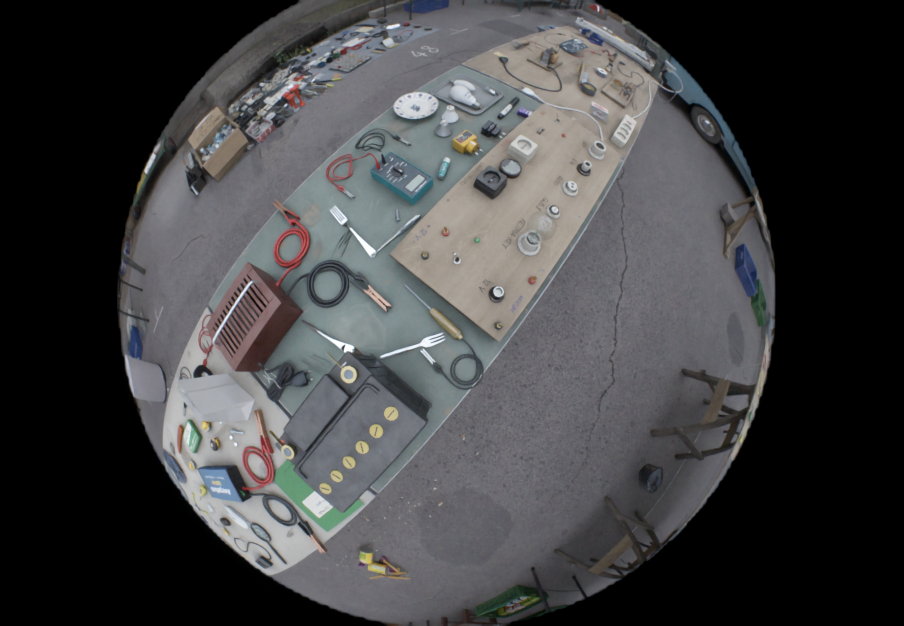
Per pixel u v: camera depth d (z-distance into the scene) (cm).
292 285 61.7
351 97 172.4
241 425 56.5
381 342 62.2
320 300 63.3
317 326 62.7
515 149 65.5
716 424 74.5
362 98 171.7
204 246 146.0
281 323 57.2
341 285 64.9
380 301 62.6
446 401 59.7
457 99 75.4
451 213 64.0
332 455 39.5
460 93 73.2
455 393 60.1
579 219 64.4
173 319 134.4
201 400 41.6
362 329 62.8
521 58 86.7
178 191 159.1
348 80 178.2
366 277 65.3
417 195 67.3
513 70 83.9
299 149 161.1
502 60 84.2
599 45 99.0
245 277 53.7
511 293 60.2
